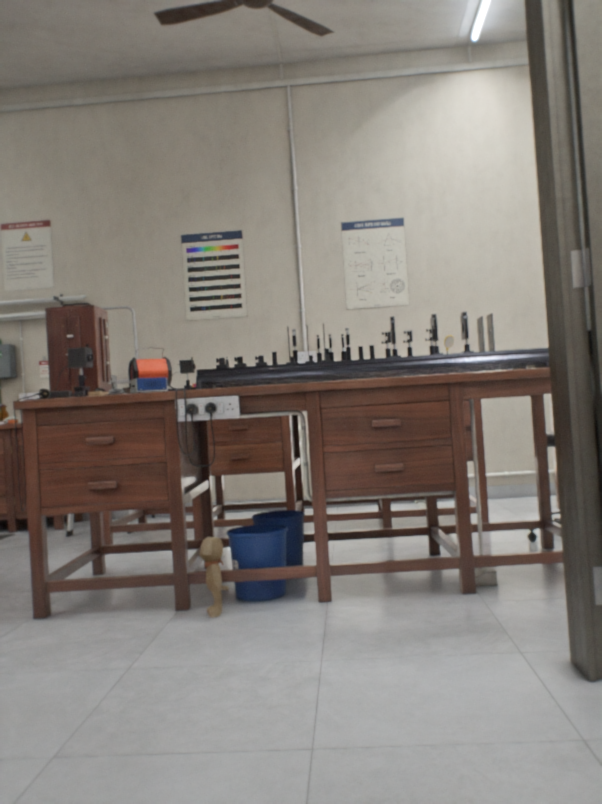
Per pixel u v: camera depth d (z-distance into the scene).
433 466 2.985
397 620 2.666
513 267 5.896
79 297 6.032
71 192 6.143
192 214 6.073
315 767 1.597
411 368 3.075
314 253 6.002
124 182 6.115
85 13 5.143
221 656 2.384
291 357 3.221
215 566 2.857
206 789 1.531
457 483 2.980
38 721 1.944
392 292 5.951
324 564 2.982
